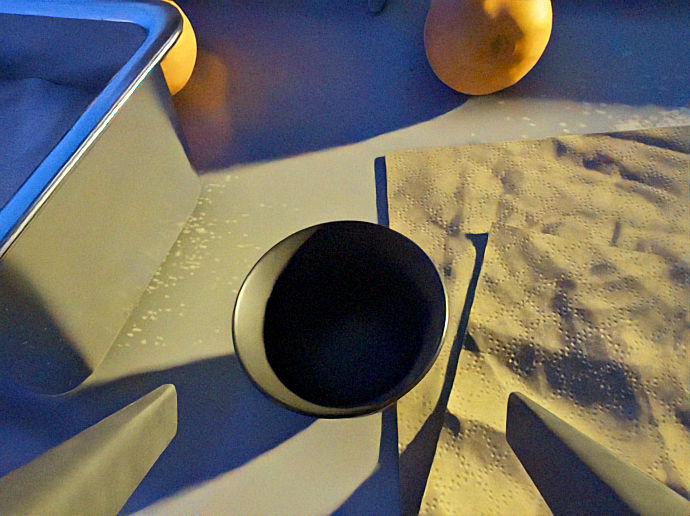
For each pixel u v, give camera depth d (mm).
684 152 247
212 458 198
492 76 260
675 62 285
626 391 188
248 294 174
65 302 187
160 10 199
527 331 206
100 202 191
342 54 331
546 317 208
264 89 322
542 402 190
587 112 272
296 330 201
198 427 206
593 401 187
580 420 184
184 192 247
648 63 287
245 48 350
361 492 184
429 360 149
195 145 301
